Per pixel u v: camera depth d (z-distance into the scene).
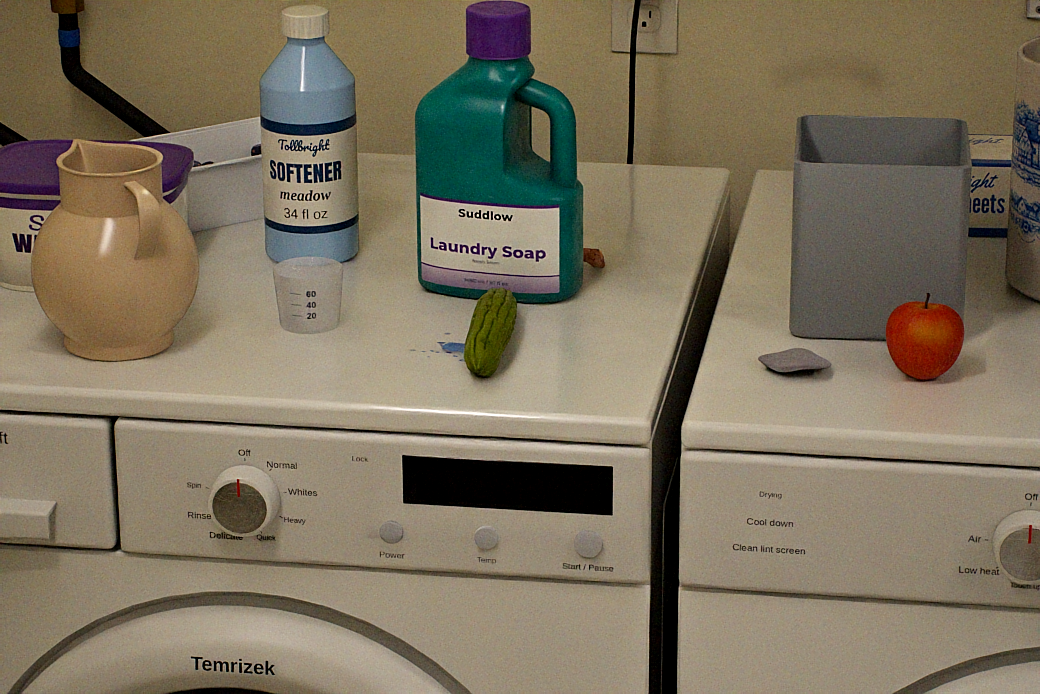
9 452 2.573
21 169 2.775
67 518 2.587
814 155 2.740
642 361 2.602
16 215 2.744
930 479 2.454
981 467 2.449
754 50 3.190
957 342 2.537
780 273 2.812
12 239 2.755
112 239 2.556
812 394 2.528
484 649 2.577
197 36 3.279
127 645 2.583
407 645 2.594
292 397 2.527
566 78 3.232
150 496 2.568
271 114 2.792
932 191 2.589
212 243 2.900
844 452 2.459
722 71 3.203
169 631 2.575
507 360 2.605
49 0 3.290
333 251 2.832
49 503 2.579
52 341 2.653
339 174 2.810
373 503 2.538
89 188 2.555
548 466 2.500
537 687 2.583
